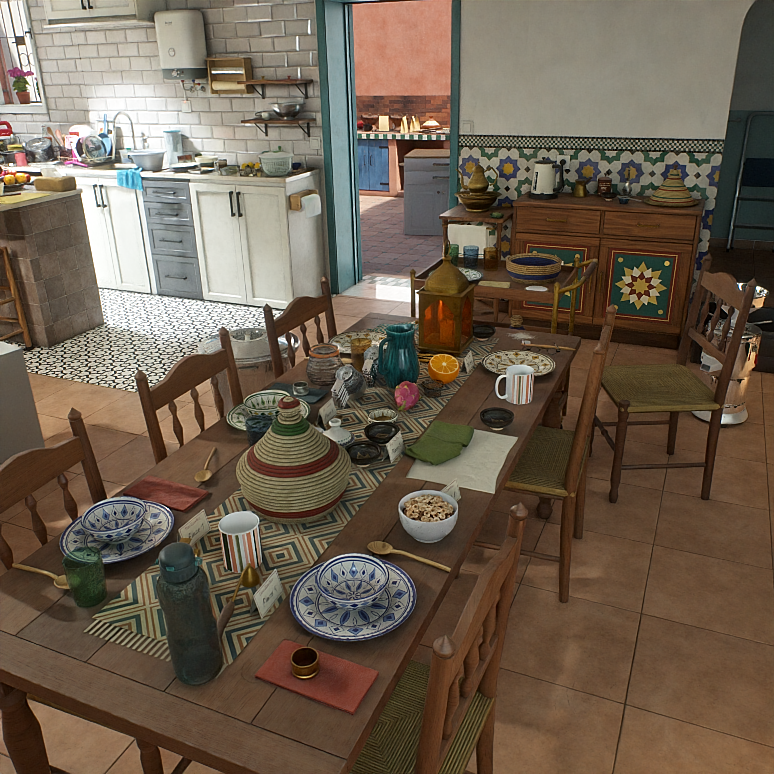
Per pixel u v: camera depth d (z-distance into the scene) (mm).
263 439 1663
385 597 1414
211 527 1650
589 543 2787
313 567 1479
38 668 1277
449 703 1222
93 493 1866
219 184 5253
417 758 1172
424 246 7189
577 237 4490
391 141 9466
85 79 5987
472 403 2210
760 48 6201
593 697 2121
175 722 1166
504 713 2077
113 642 1331
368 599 1333
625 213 4328
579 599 2503
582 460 2483
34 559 1560
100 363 4577
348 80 5415
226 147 5703
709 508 2981
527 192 4838
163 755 1976
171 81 5676
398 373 2226
